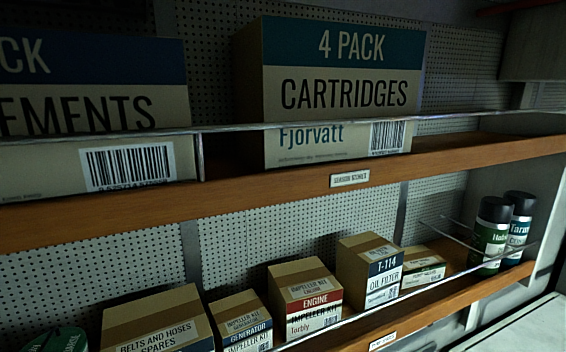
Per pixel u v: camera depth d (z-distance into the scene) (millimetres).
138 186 294
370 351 507
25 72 232
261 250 602
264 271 621
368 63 375
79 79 249
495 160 512
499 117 749
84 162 267
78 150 262
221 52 462
